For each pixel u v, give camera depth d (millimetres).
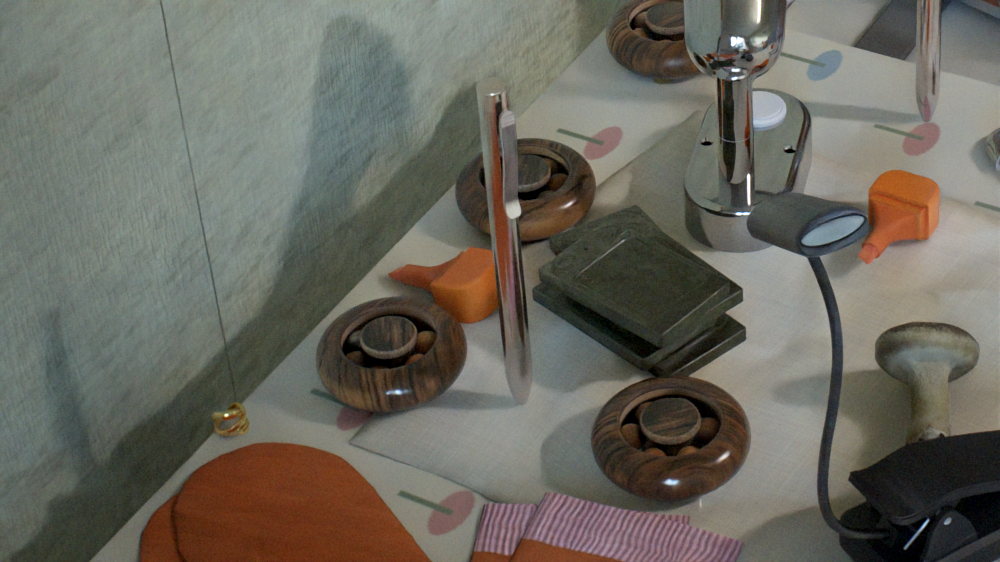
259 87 983
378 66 1061
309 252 1046
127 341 942
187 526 845
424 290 954
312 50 1011
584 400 897
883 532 812
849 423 883
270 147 1000
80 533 942
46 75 861
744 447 856
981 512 824
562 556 828
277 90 995
